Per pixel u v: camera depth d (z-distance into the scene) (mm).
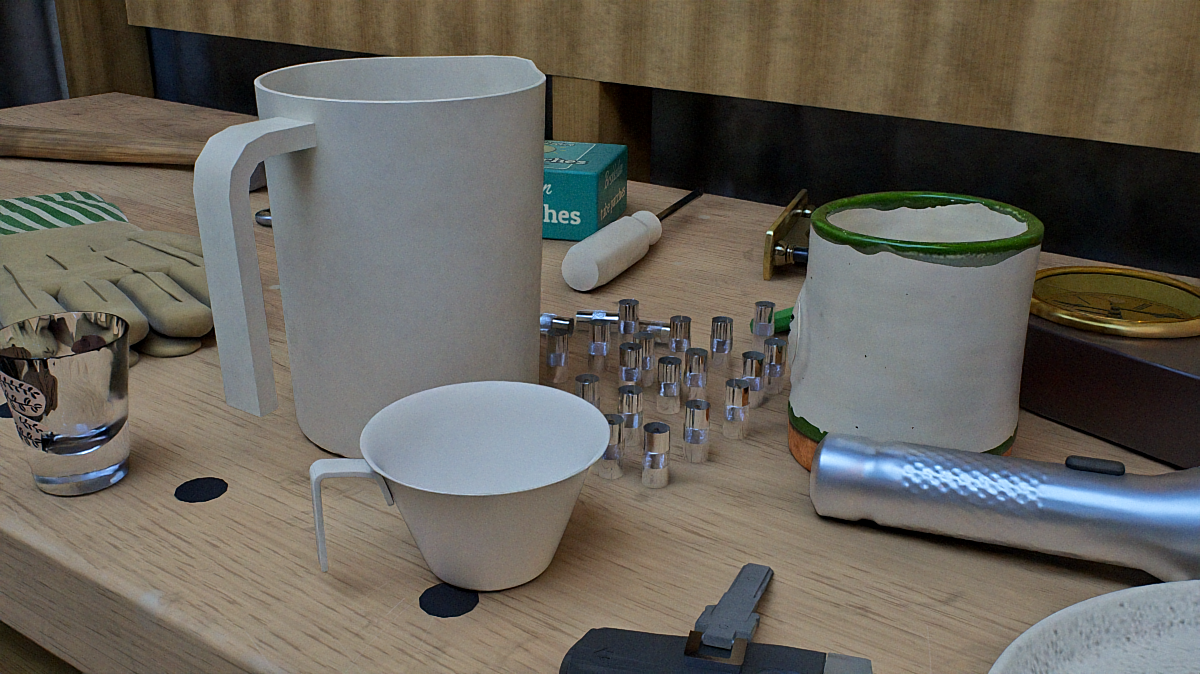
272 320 584
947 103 724
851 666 307
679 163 962
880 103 749
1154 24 645
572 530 397
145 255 603
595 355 524
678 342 527
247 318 384
